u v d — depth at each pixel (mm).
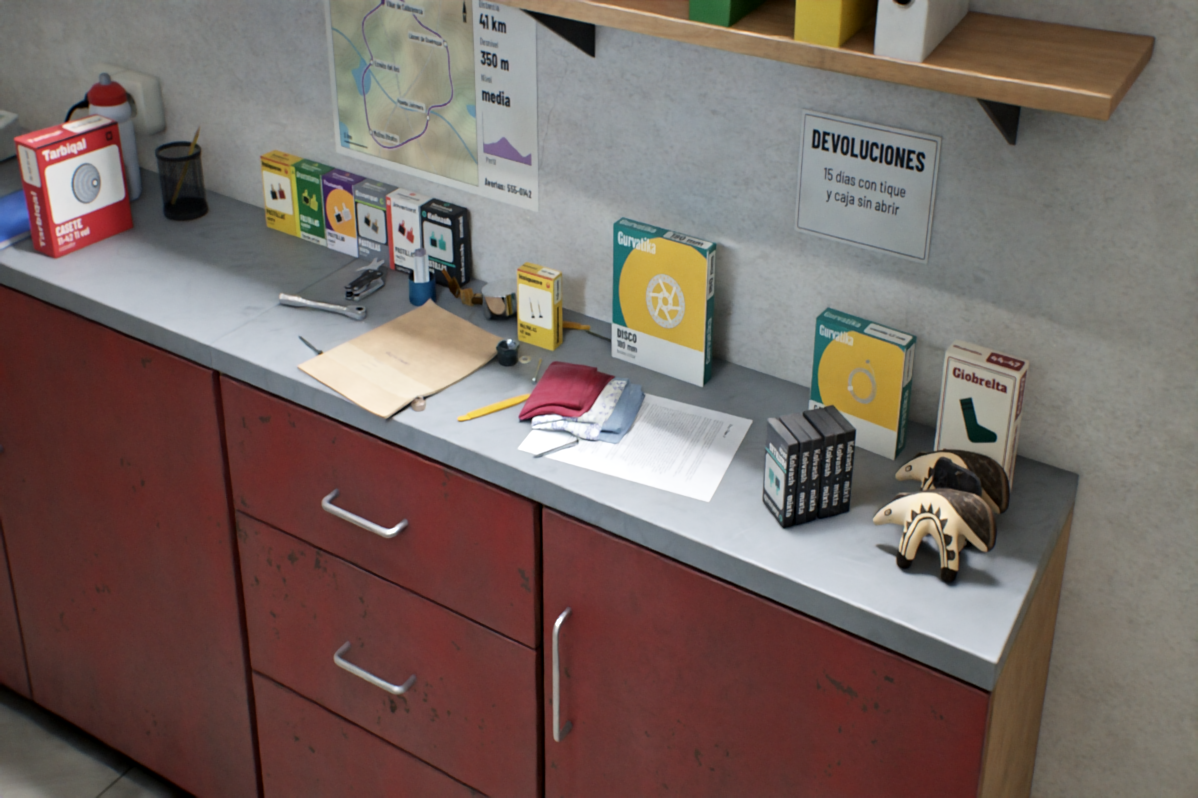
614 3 1707
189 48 2493
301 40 2334
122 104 2468
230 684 2335
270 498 2110
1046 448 1821
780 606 1627
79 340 2246
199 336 2088
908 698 1563
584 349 2077
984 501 1577
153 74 2570
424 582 1974
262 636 2241
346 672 2148
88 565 2457
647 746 1826
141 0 2521
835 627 1596
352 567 2055
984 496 1657
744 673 1689
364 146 2330
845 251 1889
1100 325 1729
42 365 2327
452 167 2236
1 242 2328
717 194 1973
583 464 1800
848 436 1671
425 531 1937
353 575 2060
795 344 1982
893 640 1549
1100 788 1945
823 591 1582
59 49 2694
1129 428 1752
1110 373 1742
